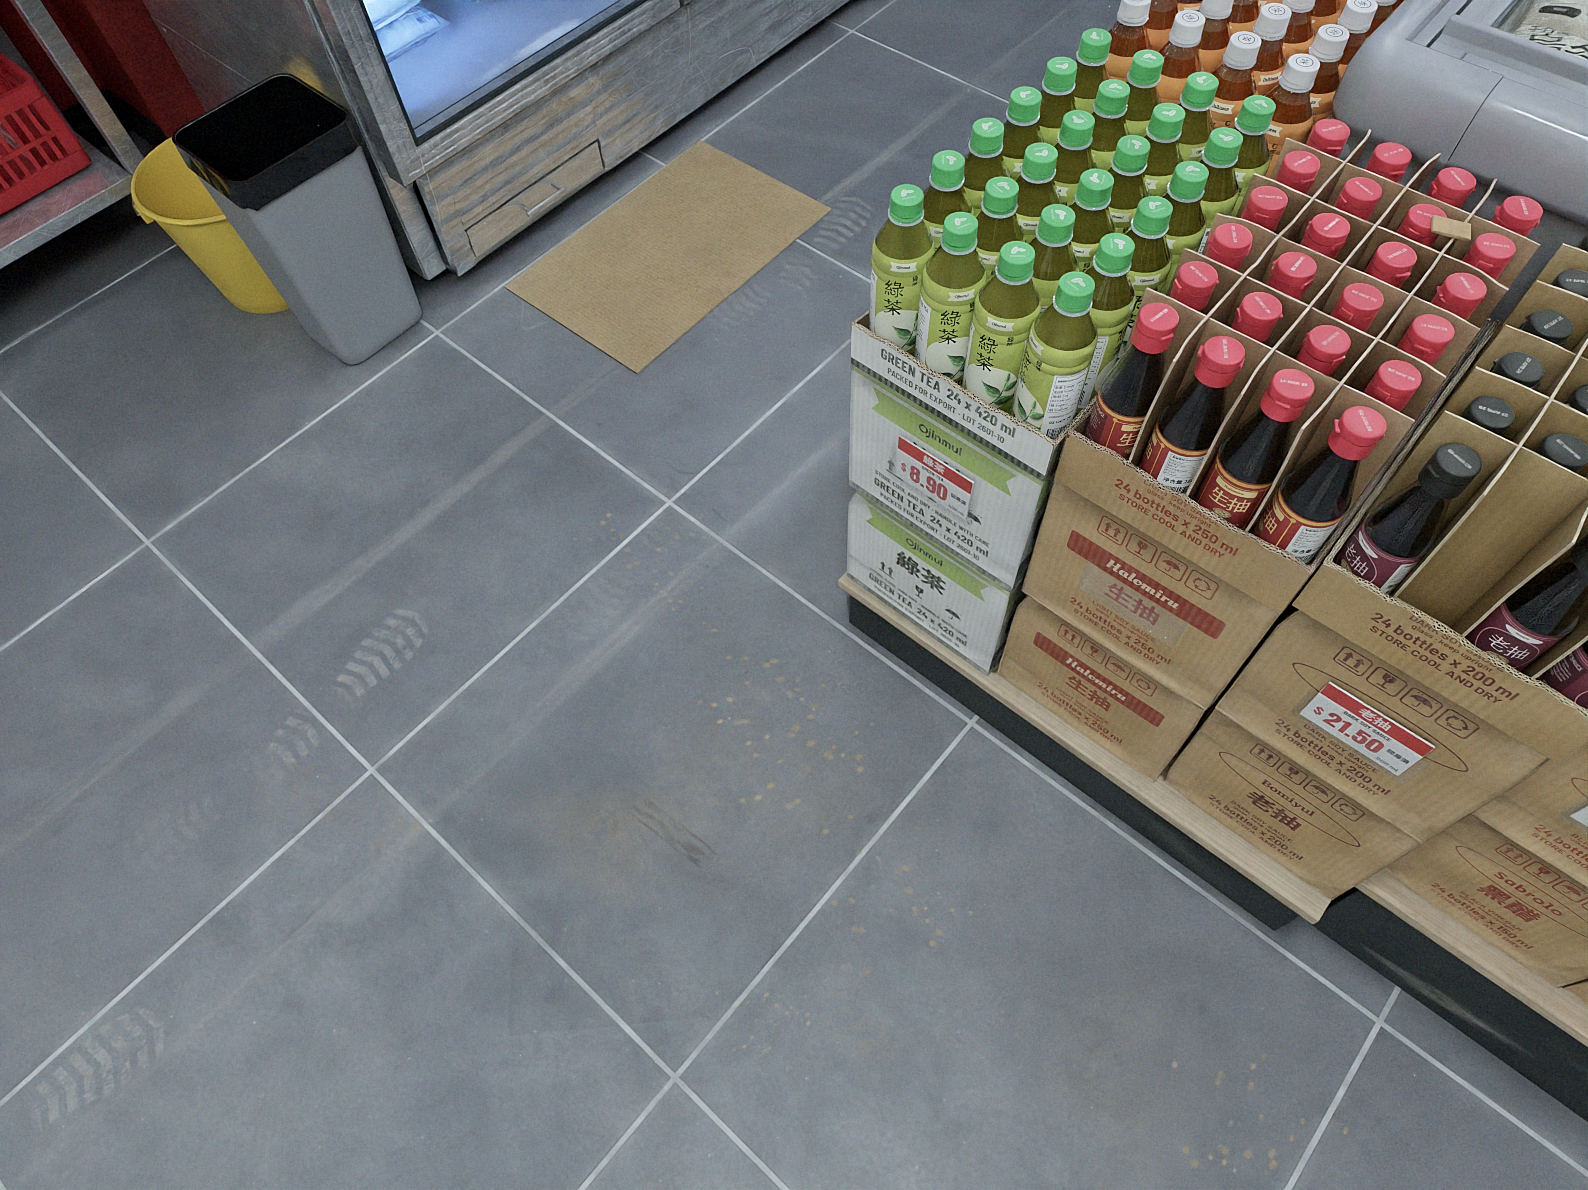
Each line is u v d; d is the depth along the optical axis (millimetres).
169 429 1846
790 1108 1248
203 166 1565
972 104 2242
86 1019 1331
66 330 1986
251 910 1396
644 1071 1275
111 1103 1279
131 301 2021
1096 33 1044
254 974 1353
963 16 2414
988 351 952
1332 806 1094
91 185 1895
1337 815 1099
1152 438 918
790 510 1704
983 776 1455
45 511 1761
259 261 1778
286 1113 1266
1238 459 862
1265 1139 1212
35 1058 1309
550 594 1637
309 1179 1228
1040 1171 1204
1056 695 1324
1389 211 901
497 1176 1222
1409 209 897
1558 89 936
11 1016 1337
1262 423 831
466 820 1450
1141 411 906
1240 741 1129
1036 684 1341
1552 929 1043
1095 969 1317
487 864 1417
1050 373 917
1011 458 1028
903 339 1043
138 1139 1257
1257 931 1335
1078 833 1408
